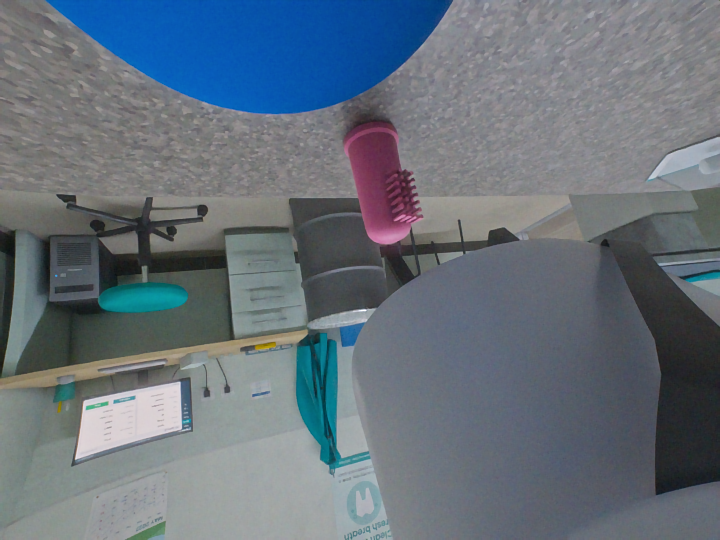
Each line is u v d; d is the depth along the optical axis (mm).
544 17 126
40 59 114
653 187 304
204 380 2479
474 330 61
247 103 54
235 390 2521
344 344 2778
